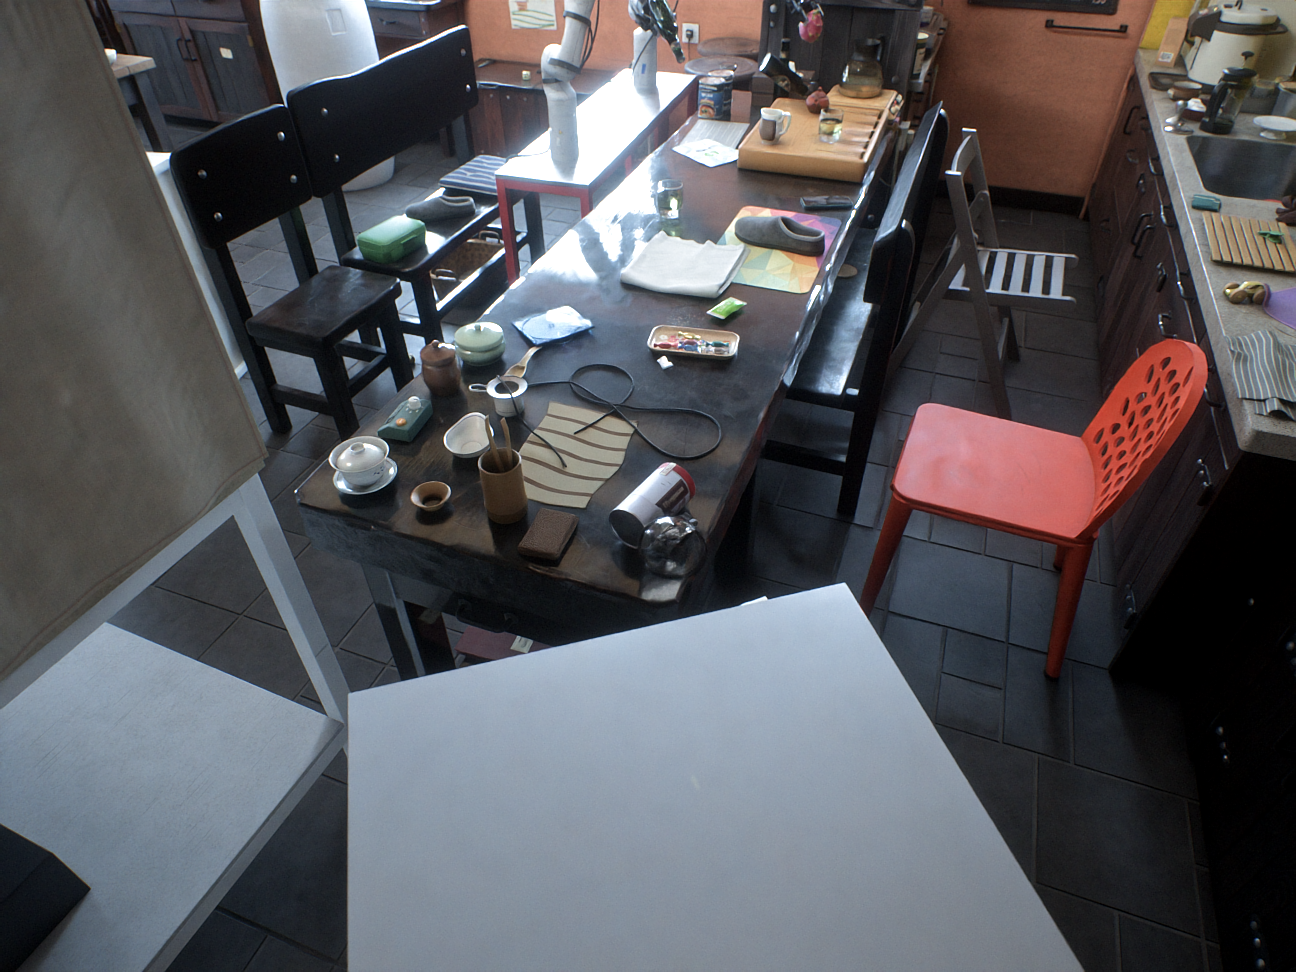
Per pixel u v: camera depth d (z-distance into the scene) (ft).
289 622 4.676
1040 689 6.368
